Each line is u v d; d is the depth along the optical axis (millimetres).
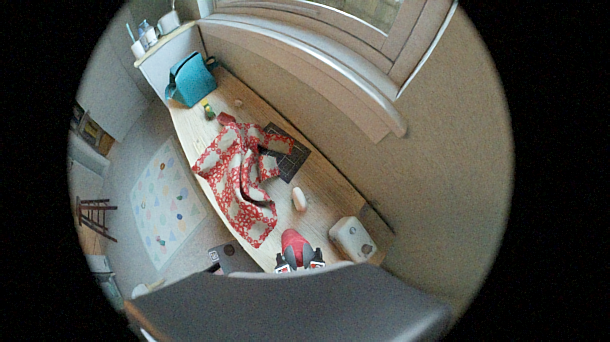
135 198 795
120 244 517
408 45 126
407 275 456
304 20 241
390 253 496
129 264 474
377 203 354
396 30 125
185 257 735
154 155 994
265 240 343
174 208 858
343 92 234
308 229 362
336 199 397
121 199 737
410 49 128
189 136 434
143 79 906
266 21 270
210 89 505
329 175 422
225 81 547
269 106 500
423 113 136
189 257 743
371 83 186
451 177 127
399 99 161
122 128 914
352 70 197
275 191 393
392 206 325
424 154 169
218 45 486
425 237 244
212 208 915
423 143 162
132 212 733
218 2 331
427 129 143
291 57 263
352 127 291
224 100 502
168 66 493
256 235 339
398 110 175
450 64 54
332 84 241
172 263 683
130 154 958
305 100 357
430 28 64
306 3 199
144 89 1019
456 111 80
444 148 125
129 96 808
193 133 439
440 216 175
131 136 1047
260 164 352
